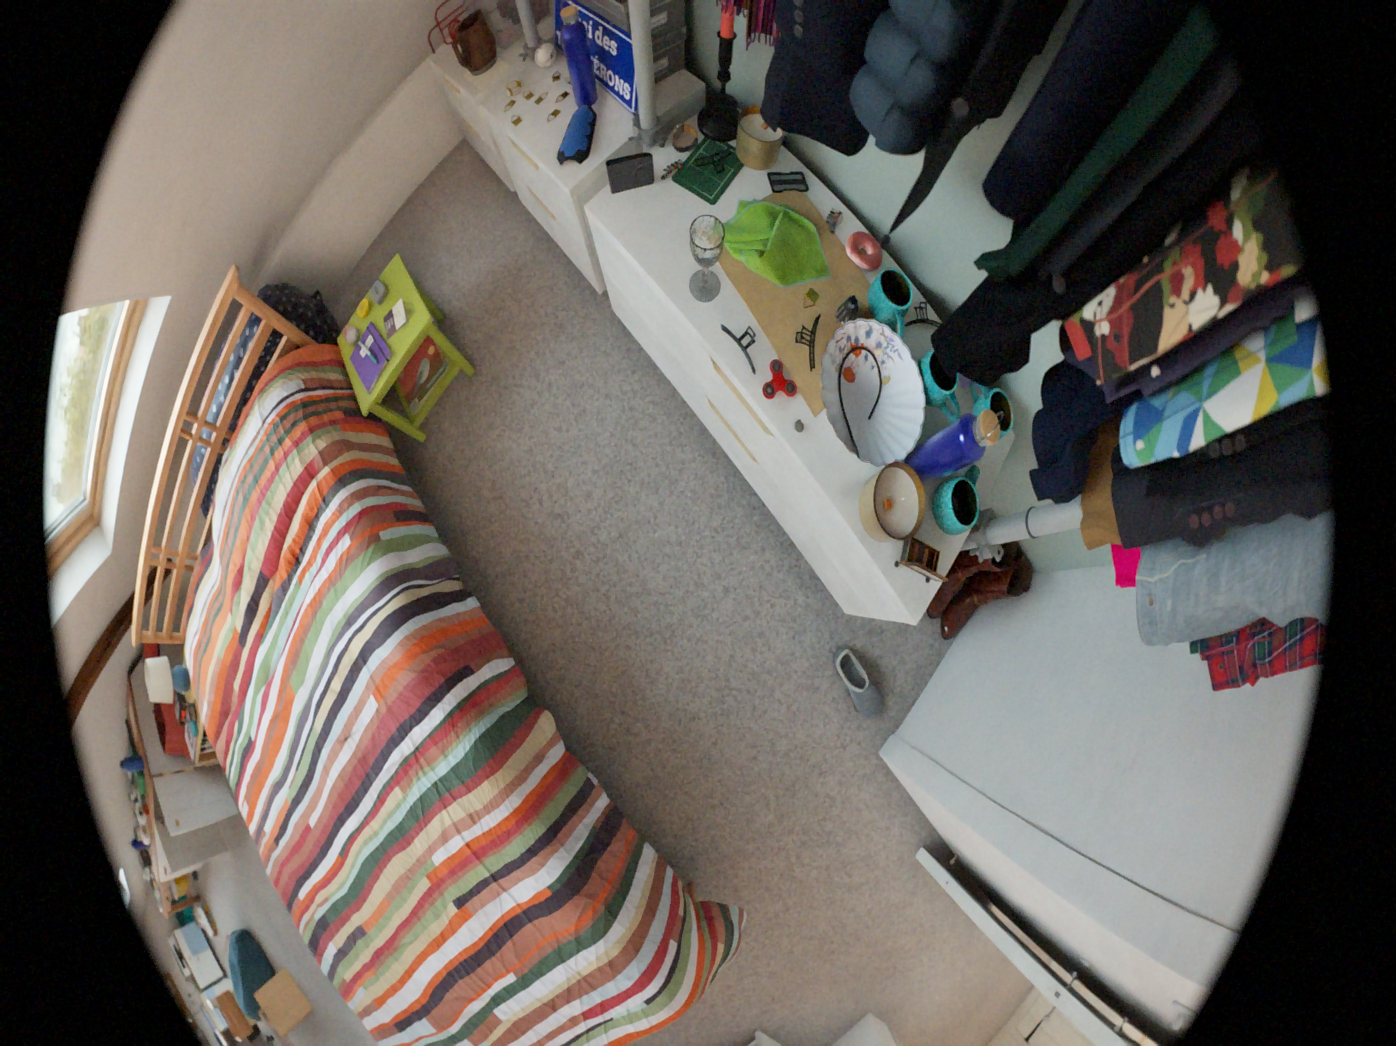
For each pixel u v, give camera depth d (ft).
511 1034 2.194
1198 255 0.293
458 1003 2.212
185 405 1.806
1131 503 0.865
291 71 1.717
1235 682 0.391
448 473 4.628
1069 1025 1.980
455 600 3.409
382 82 3.455
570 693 4.321
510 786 2.695
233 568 2.405
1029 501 3.150
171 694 2.027
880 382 2.716
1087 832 1.325
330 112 2.881
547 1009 2.266
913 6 0.626
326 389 3.159
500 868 2.483
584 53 2.657
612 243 3.081
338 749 2.540
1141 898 0.646
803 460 2.736
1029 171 0.680
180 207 1.119
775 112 1.480
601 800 3.369
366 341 3.513
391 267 3.679
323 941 2.168
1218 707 0.686
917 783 3.269
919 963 3.740
